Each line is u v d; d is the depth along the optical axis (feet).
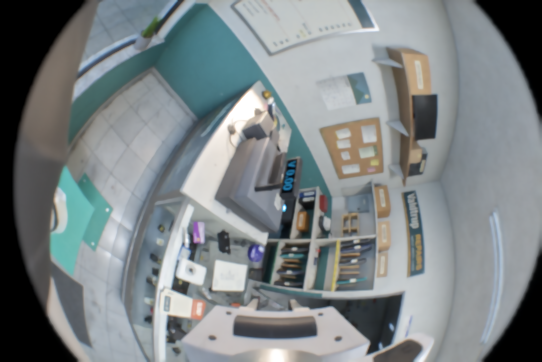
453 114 2.248
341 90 3.545
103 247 1.676
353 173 6.116
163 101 3.872
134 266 1.813
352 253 5.196
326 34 2.256
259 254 2.684
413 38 1.273
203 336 0.199
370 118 3.974
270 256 7.566
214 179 2.264
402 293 3.481
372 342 10.412
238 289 2.214
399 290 3.667
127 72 1.712
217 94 4.242
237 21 2.129
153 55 2.234
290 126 4.983
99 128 1.738
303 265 6.527
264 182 2.339
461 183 2.750
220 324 0.284
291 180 1.852
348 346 0.171
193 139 3.591
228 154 2.576
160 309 0.960
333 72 3.168
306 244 6.566
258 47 2.867
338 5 1.400
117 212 2.399
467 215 2.249
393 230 5.315
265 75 3.602
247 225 2.748
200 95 4.272
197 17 1.771
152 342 0.576
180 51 2.714
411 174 4.760
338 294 4.975
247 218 2.539
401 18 0.951
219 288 1.902
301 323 0.283
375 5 0.999
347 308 16.214
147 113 3.354
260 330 0.259
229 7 1.683
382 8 0.984
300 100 4.132
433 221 4.243
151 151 3.634
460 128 2.194
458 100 1.720
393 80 2.692
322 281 5.666
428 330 1.458
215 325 0.271
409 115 2.706
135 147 3.084
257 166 2.263
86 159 1.426
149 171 3.563
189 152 3.014
